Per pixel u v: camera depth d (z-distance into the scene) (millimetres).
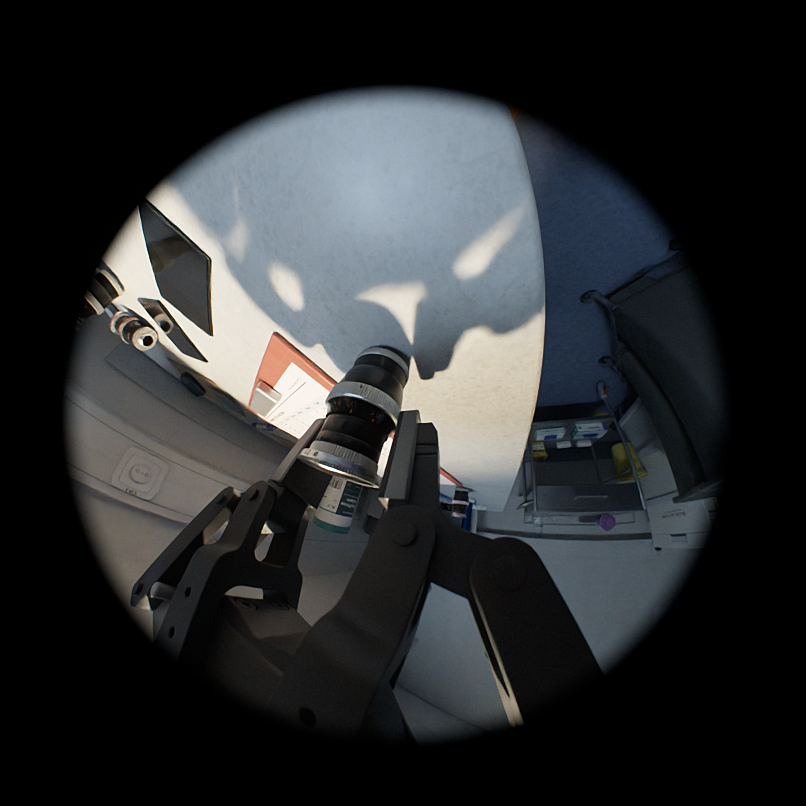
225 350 99
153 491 145
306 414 156
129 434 127
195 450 255
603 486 538
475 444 130
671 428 236
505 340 53
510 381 68
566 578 631
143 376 161
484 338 55
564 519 852
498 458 143
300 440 62
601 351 622
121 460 108
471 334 56
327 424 52
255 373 119
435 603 947
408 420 56
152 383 177
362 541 581
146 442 151
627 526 556
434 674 569
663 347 195
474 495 349
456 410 98
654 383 307
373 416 53
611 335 530
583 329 588
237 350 96
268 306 62
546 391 1017
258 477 373
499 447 124
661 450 404
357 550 622
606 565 524
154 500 147
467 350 62
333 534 481
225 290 54
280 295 56
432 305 51
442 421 113
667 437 259
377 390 55
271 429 247
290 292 55
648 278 216
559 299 538
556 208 272
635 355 387
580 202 217
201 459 264
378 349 67
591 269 374
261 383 117
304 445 58
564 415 1142
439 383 83
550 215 300
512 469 159
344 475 65
